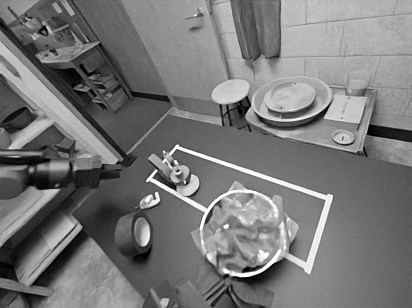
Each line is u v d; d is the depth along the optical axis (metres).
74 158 1.376
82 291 1.320
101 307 1.214
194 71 1.809
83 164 0.549
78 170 0.537
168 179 0.718
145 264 0.572
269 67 1.494
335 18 1.054
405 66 1.034
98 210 0.775
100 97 2.780
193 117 2.284
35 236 1.450
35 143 1.451
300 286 0.430
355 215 0.487
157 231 0.632
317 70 1.308
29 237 1.513
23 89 1.008
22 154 0.473
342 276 0.418
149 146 0.950
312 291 0.418
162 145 0.923
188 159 0.807
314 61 1.277
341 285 0.409
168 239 0.602
